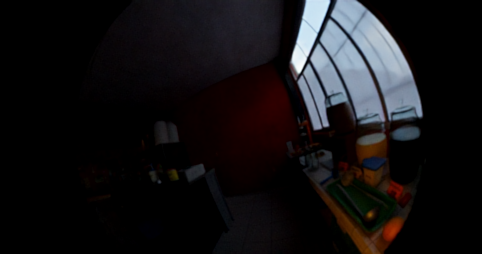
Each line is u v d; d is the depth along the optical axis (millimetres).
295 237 787
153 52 802
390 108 263
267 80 2117
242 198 2165
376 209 108
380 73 255
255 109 2184
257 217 1395
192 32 860
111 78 500
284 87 2044
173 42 861
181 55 1166
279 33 1249
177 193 720
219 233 994
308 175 726
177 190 735
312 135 1770
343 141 781
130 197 898
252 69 2183
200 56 1373
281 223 1114
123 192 1007
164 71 1283
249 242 893
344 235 207
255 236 986
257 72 2160
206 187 1185
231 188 2333
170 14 429
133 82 998
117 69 503
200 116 2484
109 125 1262
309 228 835
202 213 930
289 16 794
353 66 493
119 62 449
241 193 2279
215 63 1686
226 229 1149
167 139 1110
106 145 1829
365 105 525
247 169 2240
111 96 753
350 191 331
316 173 701
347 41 398
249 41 1362
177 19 554
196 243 683
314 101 1427
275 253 641
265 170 2156
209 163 2446
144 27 351
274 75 2081
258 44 1471
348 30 308
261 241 876
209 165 2448
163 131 1065
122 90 915
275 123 2101
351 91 647
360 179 356
